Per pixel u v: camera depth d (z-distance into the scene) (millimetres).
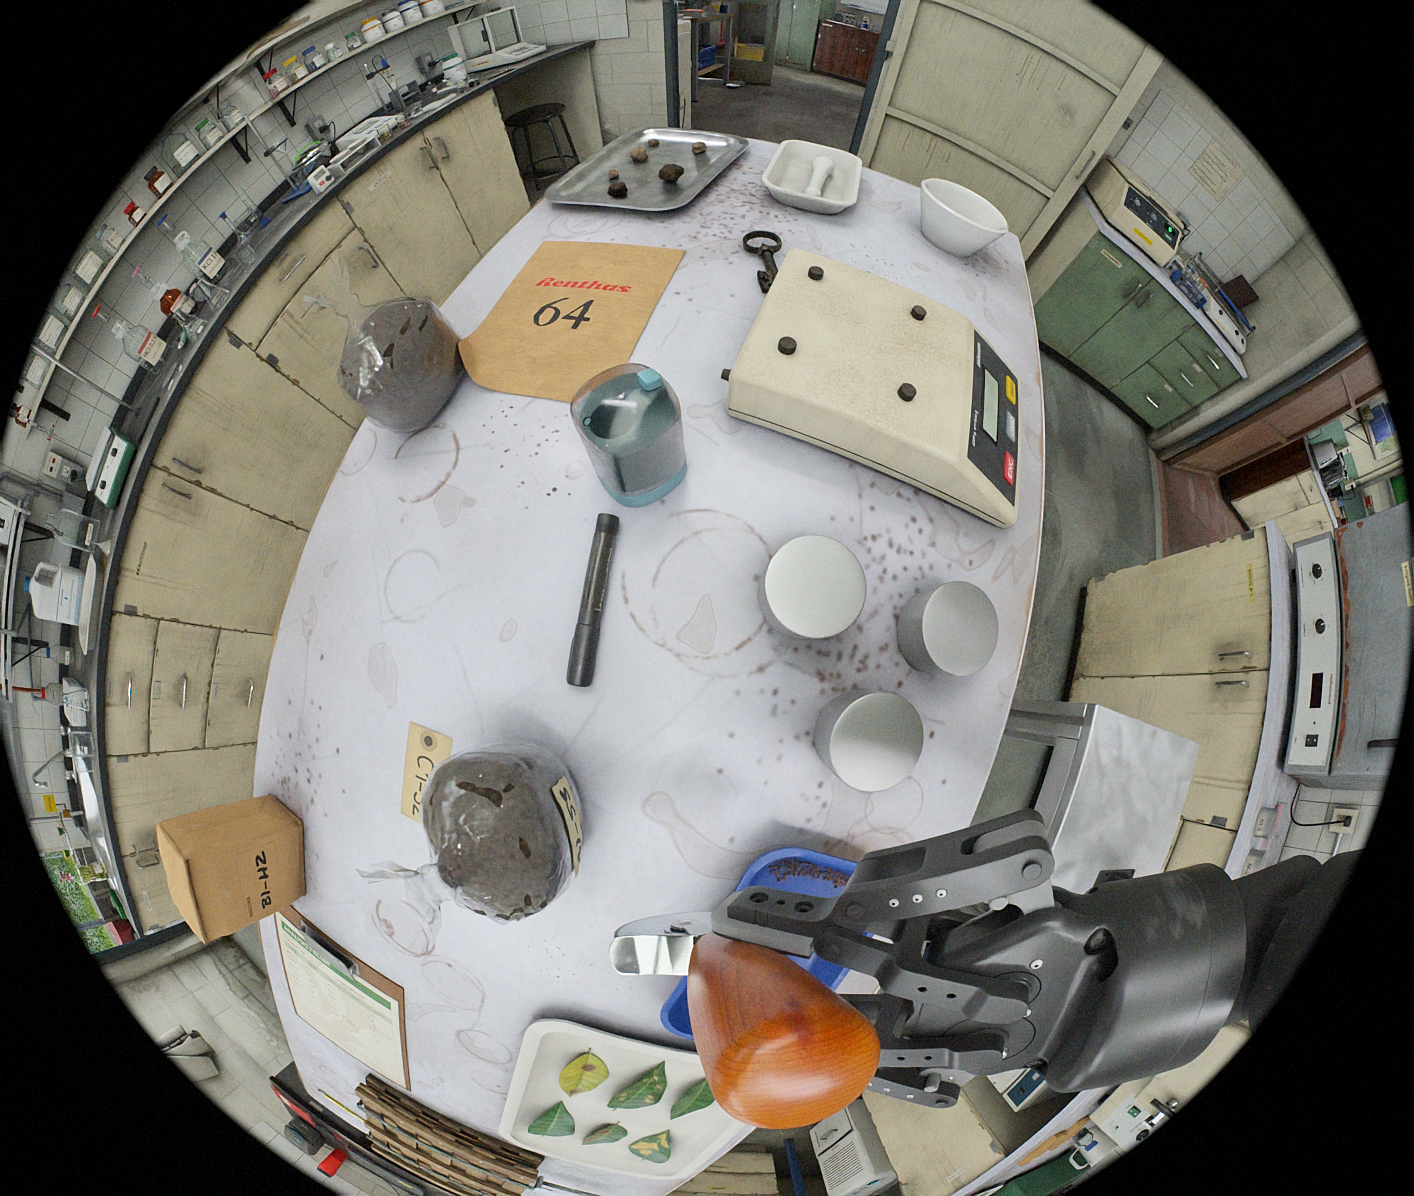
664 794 311
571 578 337
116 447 315
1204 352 751
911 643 307
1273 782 275
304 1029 212
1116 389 1300
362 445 360
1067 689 1179
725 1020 62
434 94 662
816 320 301
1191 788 493
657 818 307
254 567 884
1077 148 543
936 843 97
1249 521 1248
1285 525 960
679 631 332
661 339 377
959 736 318
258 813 246
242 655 883
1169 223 472
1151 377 1089
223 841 176
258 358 641
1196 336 729
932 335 303
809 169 443
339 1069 197
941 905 78
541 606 334
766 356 293
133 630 434
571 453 355
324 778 302
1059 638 1230
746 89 1990
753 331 300
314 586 334
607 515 329
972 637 284
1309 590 272
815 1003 60
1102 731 306
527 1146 186
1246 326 506
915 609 307
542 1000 270
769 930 107
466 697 320
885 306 307
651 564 340
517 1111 208
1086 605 1150
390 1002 249
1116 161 474
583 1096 236
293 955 246
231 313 479
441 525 344
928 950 88
